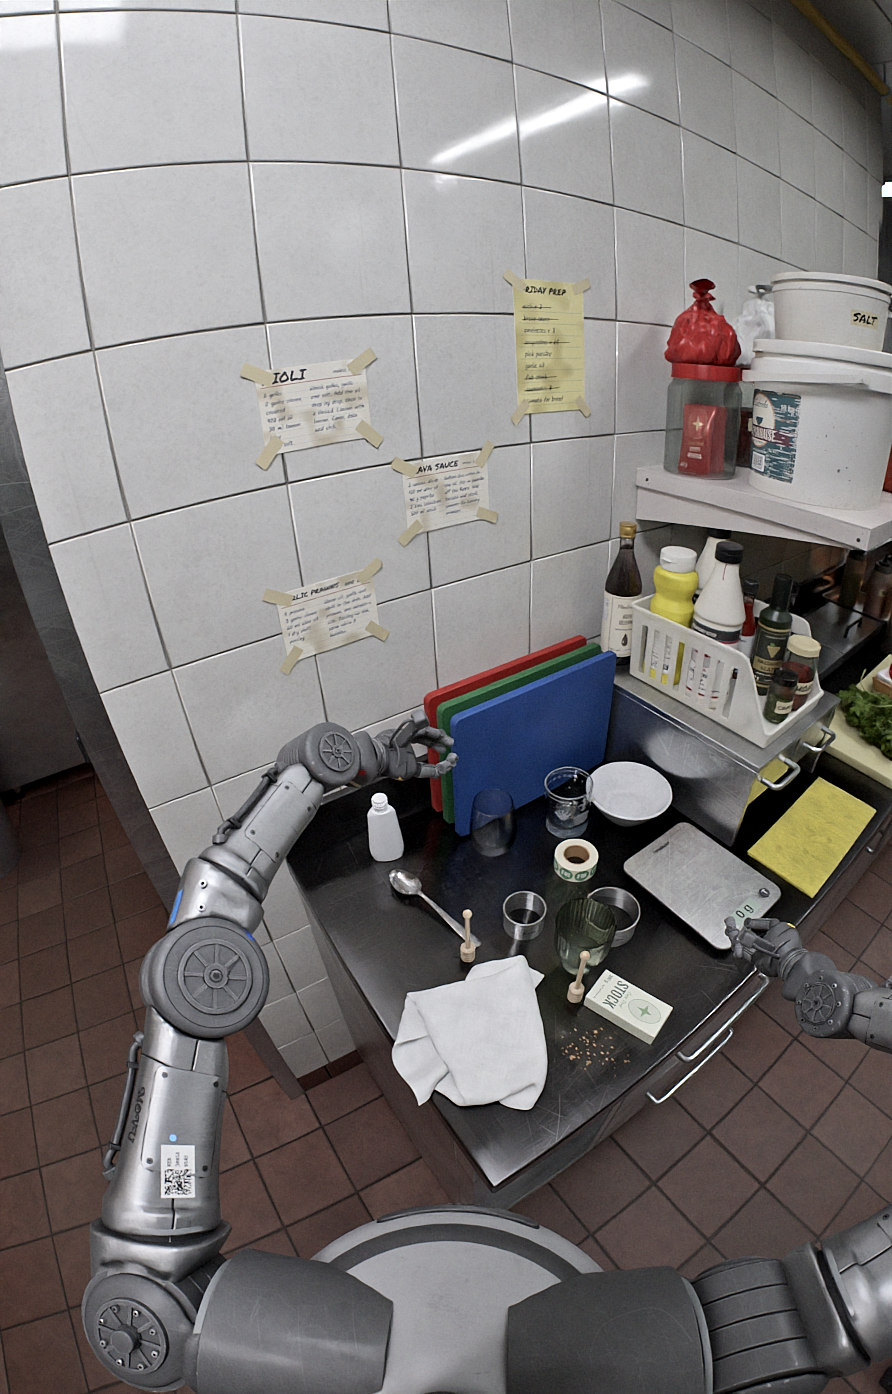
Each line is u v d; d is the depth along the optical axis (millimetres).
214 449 636
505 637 1016
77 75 357
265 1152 1203
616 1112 920
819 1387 141
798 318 682
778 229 956
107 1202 245
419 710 555
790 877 807
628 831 951
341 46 463
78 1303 791
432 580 884
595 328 837
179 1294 212
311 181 540
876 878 1740
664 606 941
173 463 617
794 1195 943
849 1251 184
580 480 957
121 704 702
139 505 616
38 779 2630
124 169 438
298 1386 170
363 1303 215
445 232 649
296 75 463
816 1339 156
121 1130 290
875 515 731
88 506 585
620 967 727
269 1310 205
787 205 940
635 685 1022
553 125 635
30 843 2227
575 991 679
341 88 493
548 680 918
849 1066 1196
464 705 893
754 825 923
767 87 767
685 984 688
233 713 798
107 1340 183
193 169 472
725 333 795
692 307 820
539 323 781
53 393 512
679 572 897
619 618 1032
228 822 432
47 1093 1283
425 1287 224
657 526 1118
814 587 1656
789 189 922
